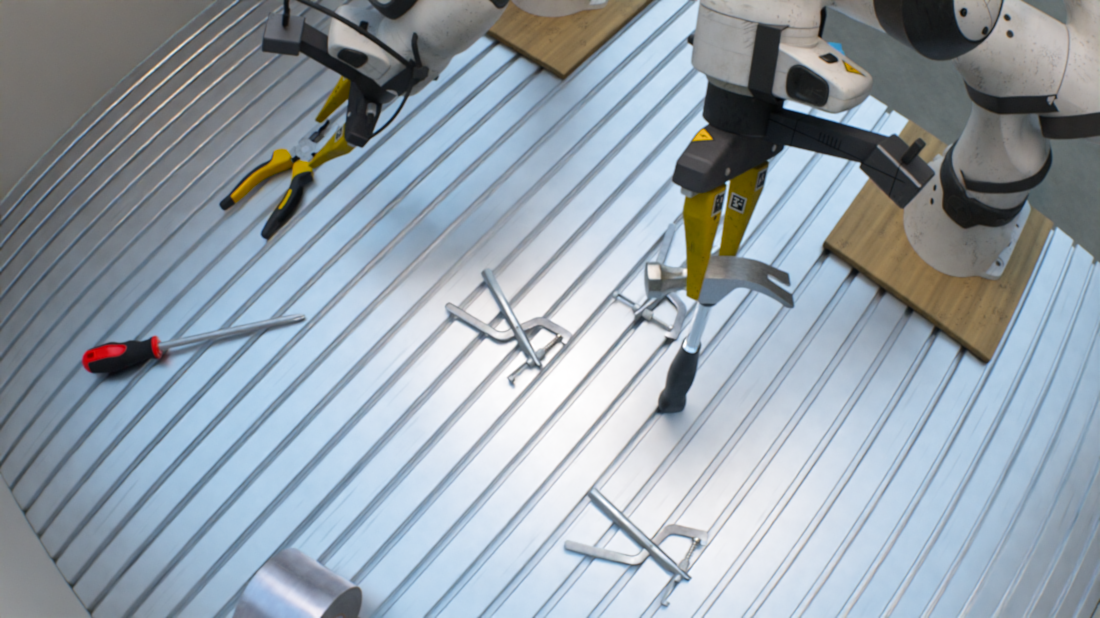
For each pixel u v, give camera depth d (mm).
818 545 843
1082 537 815
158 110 1164
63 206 1083
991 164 811
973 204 868
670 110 1122
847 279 1007
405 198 1064
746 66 525
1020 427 891
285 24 812
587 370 947
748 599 819
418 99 1143
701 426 912
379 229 1043
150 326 993
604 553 839
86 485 884
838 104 502
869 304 978
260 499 881
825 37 2418
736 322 970
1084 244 2055
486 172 1080
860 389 938
